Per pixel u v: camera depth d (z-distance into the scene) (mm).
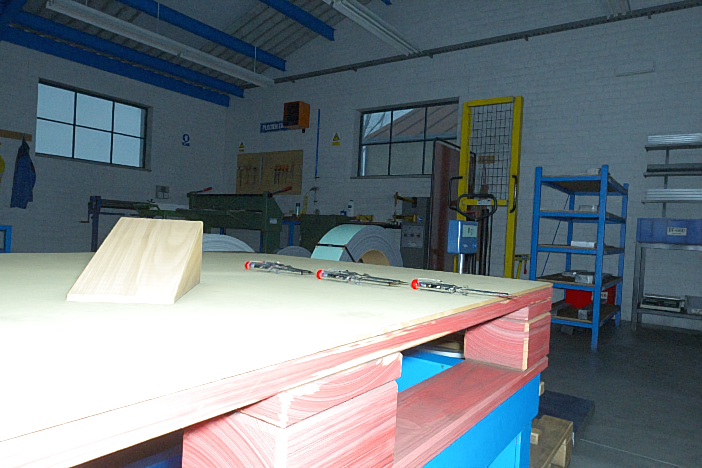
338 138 7100
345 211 6860
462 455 564
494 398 616
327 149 7225
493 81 5765
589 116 5152
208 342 303
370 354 372
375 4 6772
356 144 7038
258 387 277
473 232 2291
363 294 563
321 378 327
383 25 5181
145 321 354
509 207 4108
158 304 427
